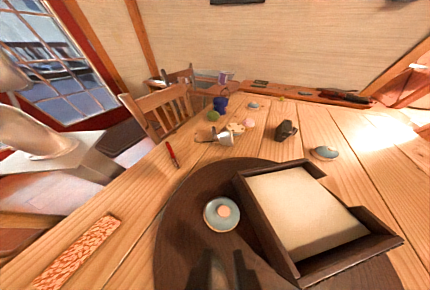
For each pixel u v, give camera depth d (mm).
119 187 320
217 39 1296
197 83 1452
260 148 459
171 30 1379
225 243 214
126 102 486
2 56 227
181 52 1532
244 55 1326
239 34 1202
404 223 278
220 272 141
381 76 1080
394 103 2457
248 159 370
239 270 74
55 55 1013
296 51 1156
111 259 216
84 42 1124
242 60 1370
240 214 251
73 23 1025
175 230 226
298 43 1109
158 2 1224
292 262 151
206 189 291
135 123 1720
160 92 619
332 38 1016
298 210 218
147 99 566
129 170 362
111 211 275
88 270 205
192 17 1224
